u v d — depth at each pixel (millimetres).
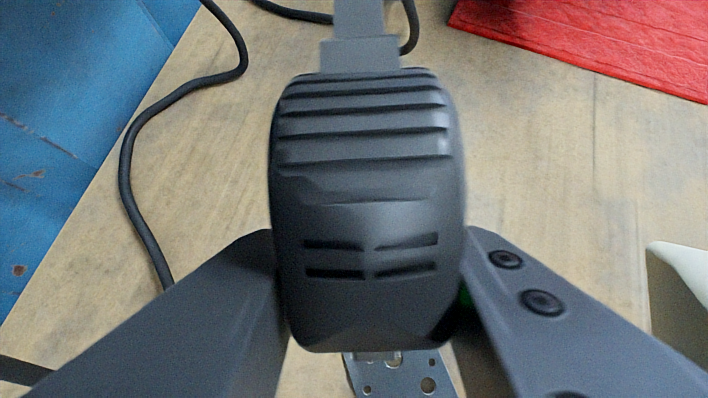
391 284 67
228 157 273
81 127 254
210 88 300
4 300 258
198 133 282
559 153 267
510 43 310
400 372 208
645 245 237
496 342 56
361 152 64
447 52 309
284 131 66
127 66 280
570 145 269
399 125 65
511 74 298
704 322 147
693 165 260
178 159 273
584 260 234
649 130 273
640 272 230
